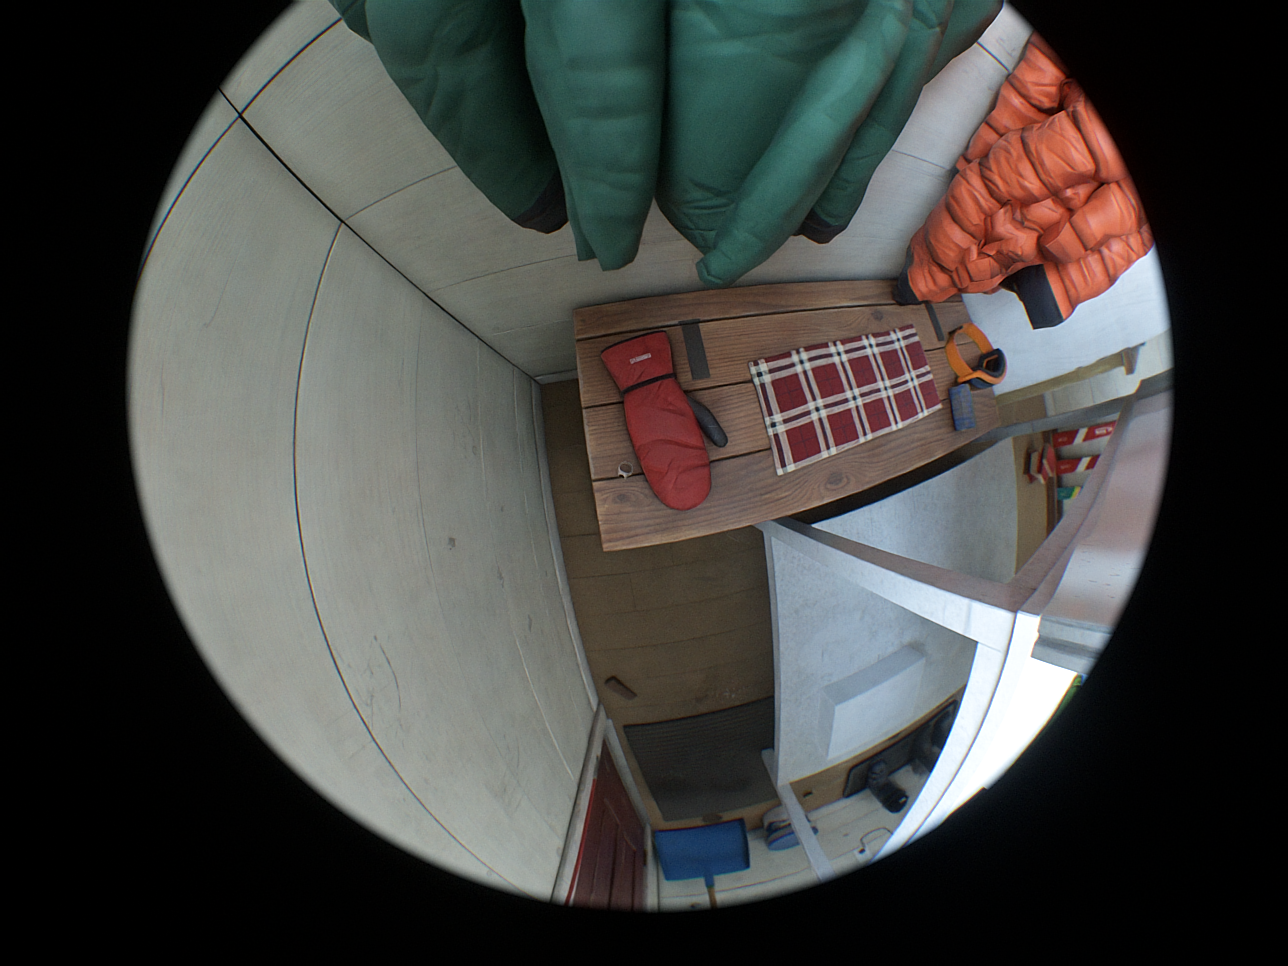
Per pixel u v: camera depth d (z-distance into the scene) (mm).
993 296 485
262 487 117
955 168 231
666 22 73
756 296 565
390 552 257
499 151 157
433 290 419
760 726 682
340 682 106
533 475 813
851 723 425
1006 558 593
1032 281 188
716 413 513
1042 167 81
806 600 625
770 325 551
